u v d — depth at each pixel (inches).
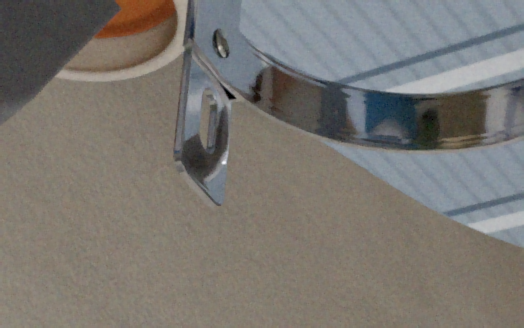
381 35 18.13
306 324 32.14
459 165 20.52
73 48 3.93
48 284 24.41
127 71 15.18
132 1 15.09
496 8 17.54
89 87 26.82
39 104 25.35
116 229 26.53
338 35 18.18
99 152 26.62
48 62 3.76
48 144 25.31
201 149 9.79
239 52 10.50
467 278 41.28
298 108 10.76
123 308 26.16
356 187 36.12
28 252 24.14
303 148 34.02
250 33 18.25
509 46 18.16
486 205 21.39
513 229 21.93
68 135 25.89
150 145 28.20
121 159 27.20
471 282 41.48
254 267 30.69
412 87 19.01
